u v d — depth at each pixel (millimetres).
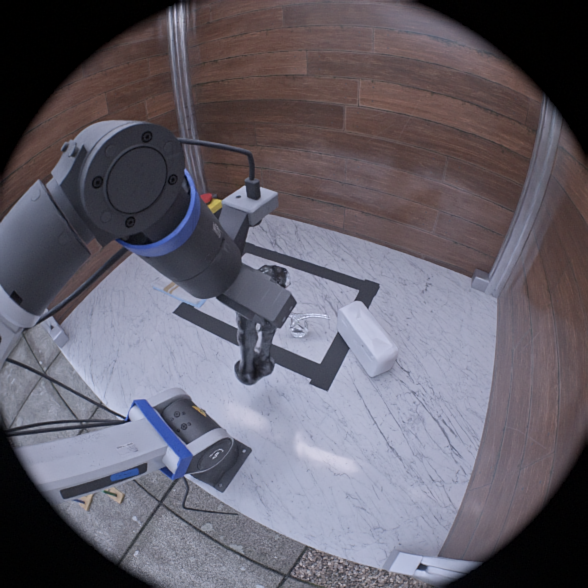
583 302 208
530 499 159
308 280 651
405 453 389
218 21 432
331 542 298
